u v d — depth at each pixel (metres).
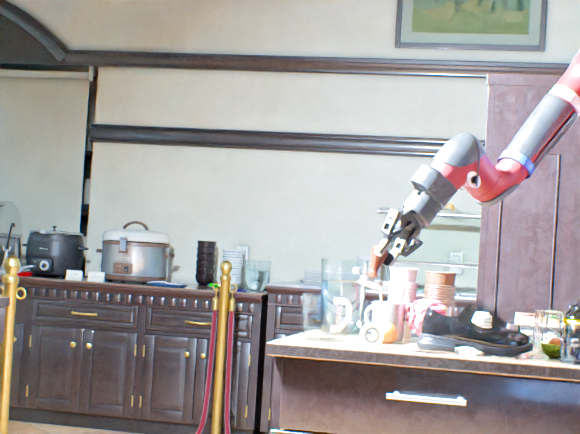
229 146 7.178
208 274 6.976
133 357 6.609
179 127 7.258
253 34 7.190
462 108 6.903
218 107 7.223
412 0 6.975
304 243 7.080
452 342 2.774
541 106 2.864
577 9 6.780
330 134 7.047
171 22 7.305
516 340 2.754
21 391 6.748
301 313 6.396
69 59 7.398
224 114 7.213
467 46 6.882
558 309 3.112
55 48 7.417
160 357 6.577
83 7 7.434
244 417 6.460
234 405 6.480
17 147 7.481
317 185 7.075
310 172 7.086
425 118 6.948
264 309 6.527
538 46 6.796
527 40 6.823
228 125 7.206
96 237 7.367
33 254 6.891
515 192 3.146
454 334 2.772
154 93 7.315
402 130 6.975
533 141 2.833
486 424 2.645
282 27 7.152
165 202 7.277
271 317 6.426
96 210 7.372
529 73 6.787
